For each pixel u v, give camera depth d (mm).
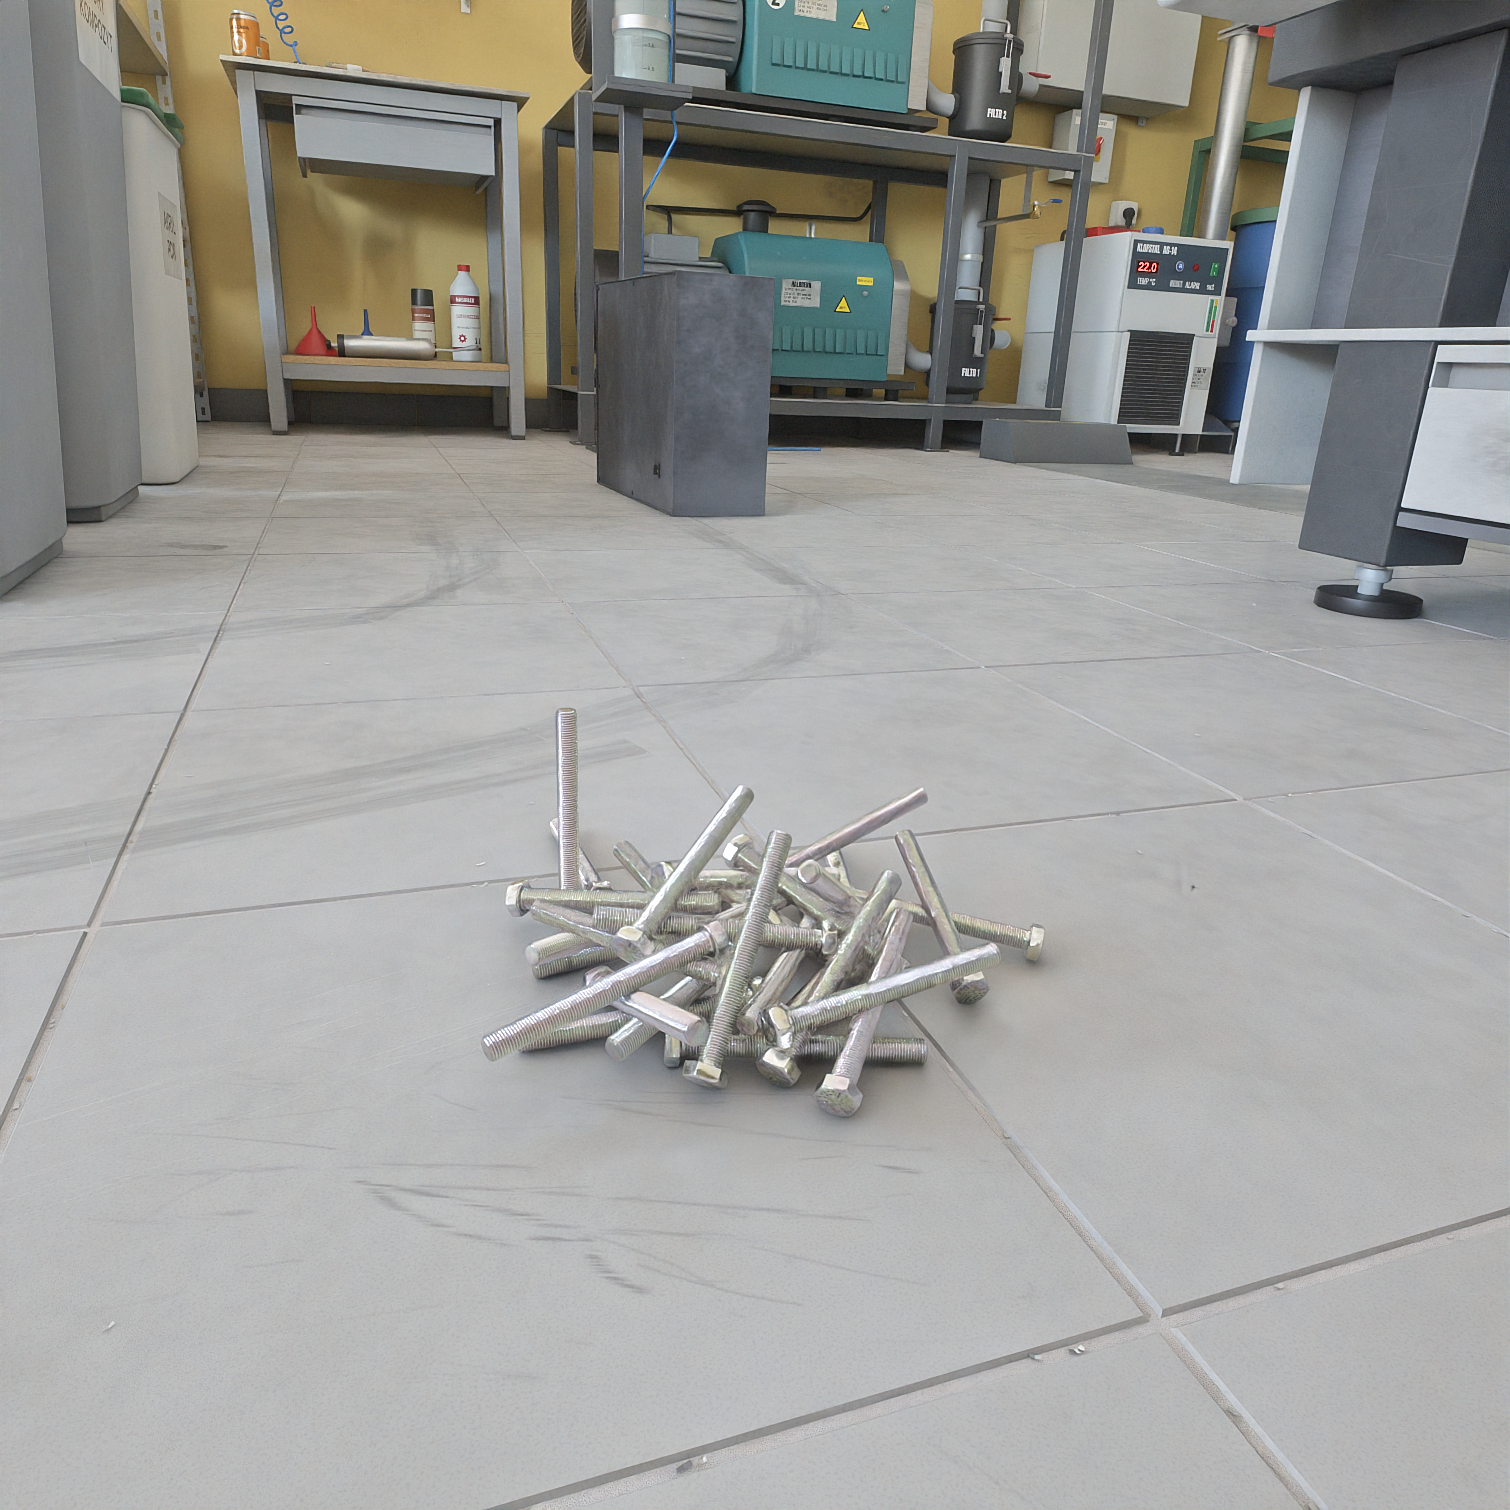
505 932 476
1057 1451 258
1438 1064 413
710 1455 254
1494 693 931
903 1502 244
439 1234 312
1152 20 3584
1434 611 1268
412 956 454
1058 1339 288
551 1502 242
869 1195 334
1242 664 988
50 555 1185
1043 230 3915
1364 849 604
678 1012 351
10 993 416
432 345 2992
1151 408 3541
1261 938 501
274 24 2985
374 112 2735
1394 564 1176
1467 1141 371
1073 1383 275
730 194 3521
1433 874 576
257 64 2583
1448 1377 282
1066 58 3530
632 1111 367
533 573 1245
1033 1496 247
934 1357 281
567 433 3419
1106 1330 292
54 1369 266
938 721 788
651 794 633
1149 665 970
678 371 1662
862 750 721
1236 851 593
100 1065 377
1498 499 1040
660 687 838
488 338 3421
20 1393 260
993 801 646
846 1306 295
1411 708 875
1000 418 3419
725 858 468
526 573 1243
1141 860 577
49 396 1152
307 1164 336
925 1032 419
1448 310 1089
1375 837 620
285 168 3100
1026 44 3567
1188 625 1139
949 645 1007
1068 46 3520
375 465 2274
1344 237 1275
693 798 630
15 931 459
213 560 1234
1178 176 4022
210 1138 345
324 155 2710
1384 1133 373
